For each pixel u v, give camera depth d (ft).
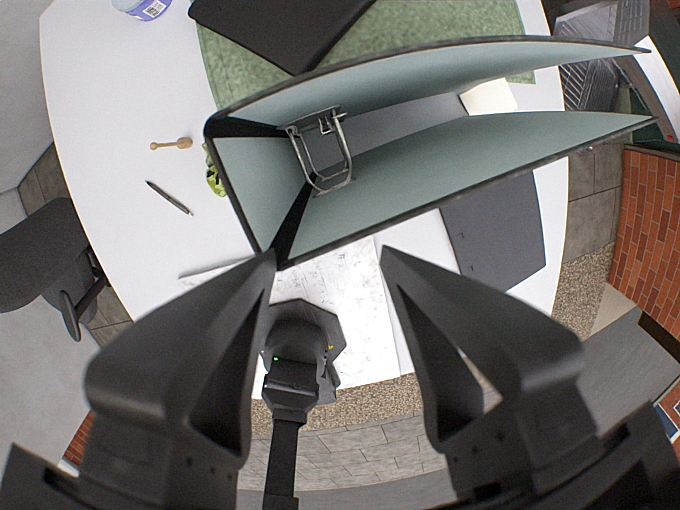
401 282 0.286
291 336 1.569
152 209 1.446
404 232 1.575
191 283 1.631
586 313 5.323
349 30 1.073
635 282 3.815
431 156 0.623
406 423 6.636
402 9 1.014
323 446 7.110
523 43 0.262
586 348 6.298
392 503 12.032
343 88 0.415
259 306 0.276
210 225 1.513
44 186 3.374
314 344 1.588
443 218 1.508
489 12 0.981
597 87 2.589
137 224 1.481
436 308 0.211
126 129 1.213
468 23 1.028
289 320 1.718
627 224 3.870
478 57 0.357
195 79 1.145
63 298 1.967
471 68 0.480
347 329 1.817
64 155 1.207
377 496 10.853
